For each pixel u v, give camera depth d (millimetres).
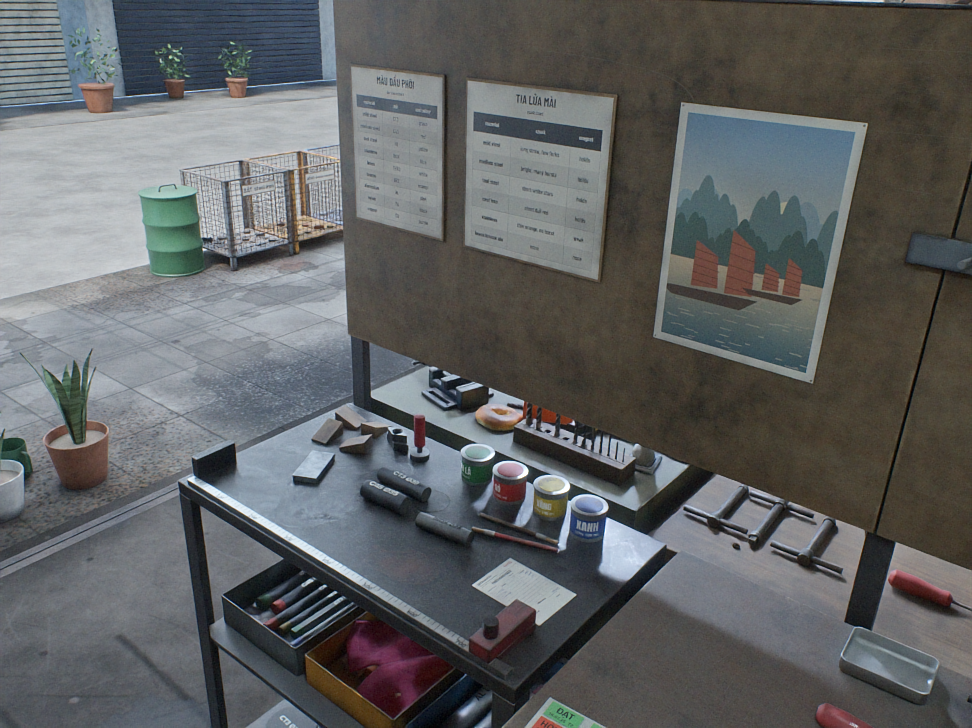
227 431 3597
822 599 1490
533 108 1440
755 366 1330
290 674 1736
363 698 1587
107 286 5186
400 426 1912
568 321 1537
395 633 1805
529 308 1585
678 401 1441
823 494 1326
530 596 1397
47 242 5988
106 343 4402
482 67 1485
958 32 1031
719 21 1205
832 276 1213
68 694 2282
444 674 1734
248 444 3503
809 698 1216
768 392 1331
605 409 1545
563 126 1414
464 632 1317
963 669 1348
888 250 1156
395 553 1491
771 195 1232
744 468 1400
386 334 1865
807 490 1341
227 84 12967
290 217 5748
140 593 2653
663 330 1415
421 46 1557
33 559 2789
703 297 1350
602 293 1471
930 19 1045
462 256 1652
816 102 1156
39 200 7039
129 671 2360
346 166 1781
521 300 1592
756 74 1195
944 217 1101
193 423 3653
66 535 2910
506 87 1462
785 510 1739
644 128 1327
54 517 3006
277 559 2823
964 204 1082
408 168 1665
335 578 1427
